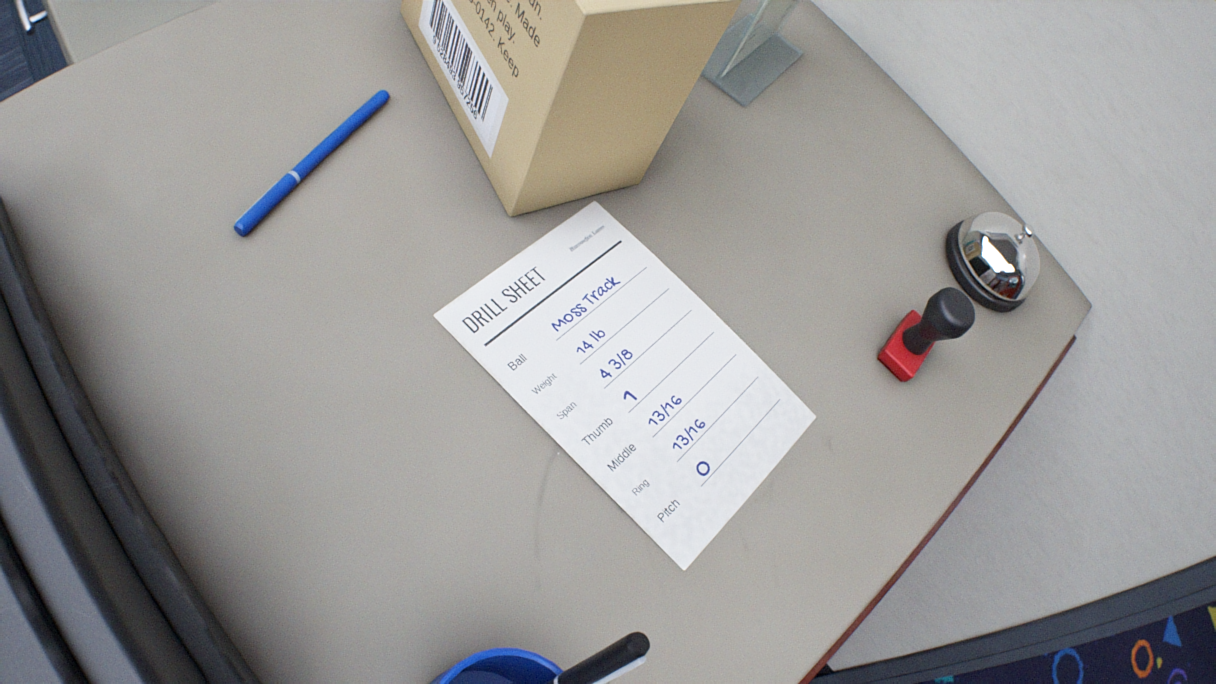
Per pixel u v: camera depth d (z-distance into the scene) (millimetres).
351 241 464
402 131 510
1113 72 555
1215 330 583
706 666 416
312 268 448
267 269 439
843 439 509
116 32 534
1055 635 885
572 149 467
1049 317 635
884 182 637
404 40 547
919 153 672
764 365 514
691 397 486
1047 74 603
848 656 1280
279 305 432
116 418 374
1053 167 644
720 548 450
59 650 154
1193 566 690
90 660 163
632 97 447
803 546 466
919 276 600
